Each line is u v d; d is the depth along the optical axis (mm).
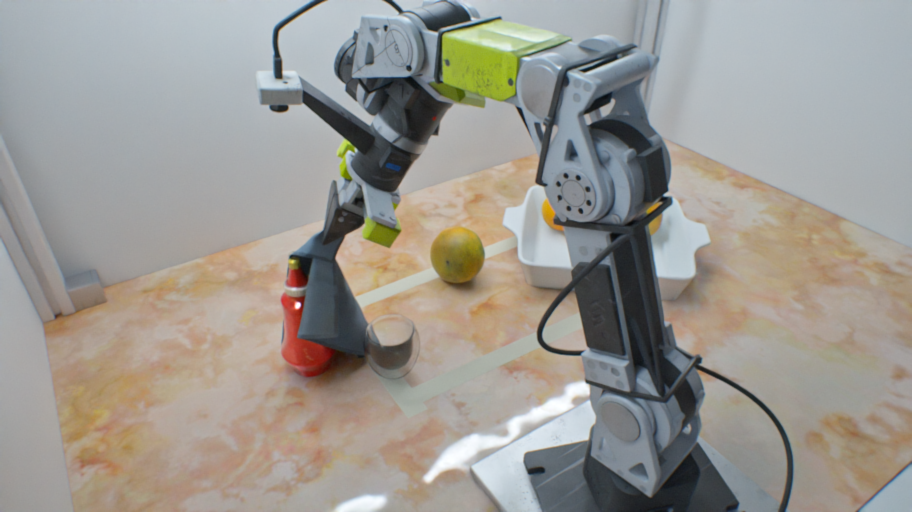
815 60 999
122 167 830
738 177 1160
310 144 965
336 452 659
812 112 1029
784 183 1109
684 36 1188
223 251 968
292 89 533
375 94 595
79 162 799
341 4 887
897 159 943
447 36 487
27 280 794
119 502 611
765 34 1054
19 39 705
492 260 945
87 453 659
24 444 514
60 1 709
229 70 846
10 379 547
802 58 1015
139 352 784
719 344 791
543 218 993
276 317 839
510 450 646
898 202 961
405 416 698
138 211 869
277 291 885
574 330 814
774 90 1072
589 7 1142
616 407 507
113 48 759
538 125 454
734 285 891
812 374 748
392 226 579
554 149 446
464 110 1097
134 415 701
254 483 628
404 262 942
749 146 1145
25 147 758
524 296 873
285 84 536
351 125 580
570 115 424
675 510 557
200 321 833
